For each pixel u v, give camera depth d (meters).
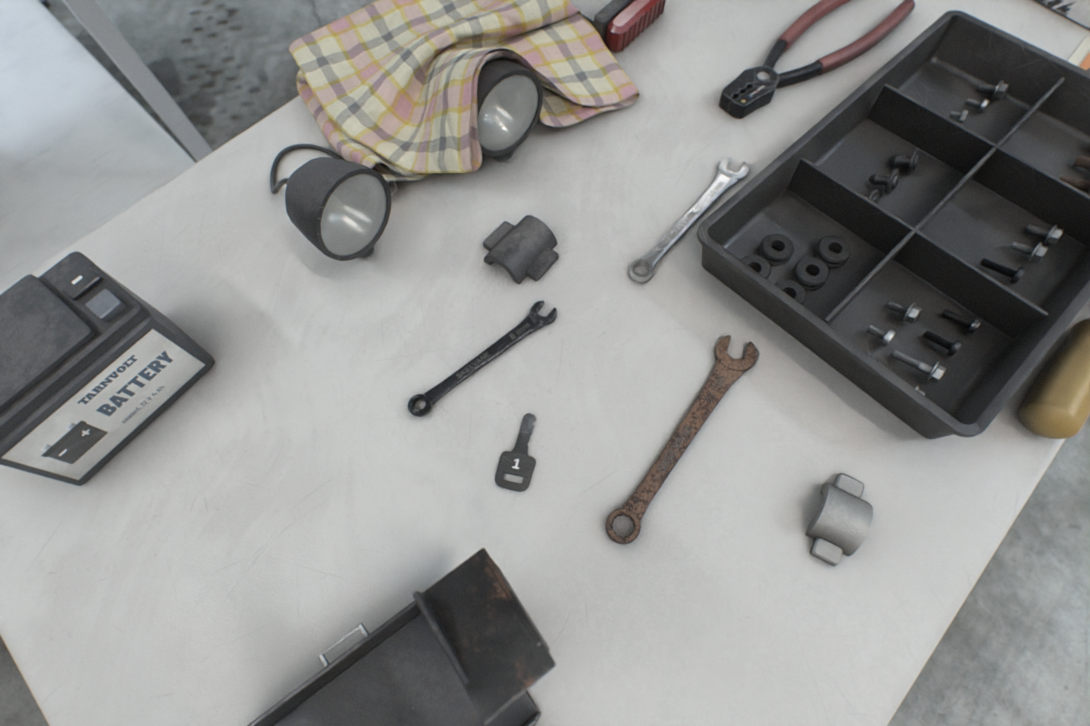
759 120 0.477
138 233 0.452
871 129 0.464
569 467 0.358
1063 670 0.935
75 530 0.354
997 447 0.353
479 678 0.195
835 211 0.419
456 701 0.305
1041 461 0.349
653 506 0.346
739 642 0.313
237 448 0.372
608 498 0.349
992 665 0.942
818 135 0.420
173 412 0.385
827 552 0.325
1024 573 0.999
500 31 0.474
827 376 0.377
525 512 0.348
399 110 0.475
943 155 0.440
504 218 0.444
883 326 0.389
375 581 0.334
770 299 0.374
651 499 0.343
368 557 0.340
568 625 0.320
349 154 0.451
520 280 0.416
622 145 0.471
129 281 0.433
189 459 0.371
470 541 0.342
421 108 0.471
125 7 1.787
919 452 0.354
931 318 0.390
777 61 0.506
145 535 0.351
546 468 0.359
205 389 0.392
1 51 1.359
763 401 0.372
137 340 0.338
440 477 0.359
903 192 0.436
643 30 0.523
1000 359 0.369
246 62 1.654
